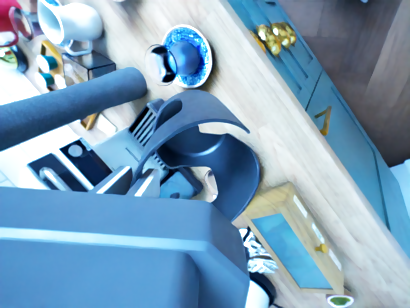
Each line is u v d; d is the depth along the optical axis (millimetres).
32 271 57
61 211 75
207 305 76
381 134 1151
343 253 494
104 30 497
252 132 452
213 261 68
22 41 650
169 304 52
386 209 701
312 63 883
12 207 75
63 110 368
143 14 436
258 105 419
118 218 74
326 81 919
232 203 191
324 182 433
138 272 59
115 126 643
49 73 652
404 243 683
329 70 1120
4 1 554
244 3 614
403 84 1016
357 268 497
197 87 460
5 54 647
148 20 437
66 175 333
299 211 440
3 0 554
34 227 67
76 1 493
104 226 70
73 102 381
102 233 67
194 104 167
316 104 666
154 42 454
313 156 418
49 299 51
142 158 129
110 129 651
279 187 474
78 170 343
